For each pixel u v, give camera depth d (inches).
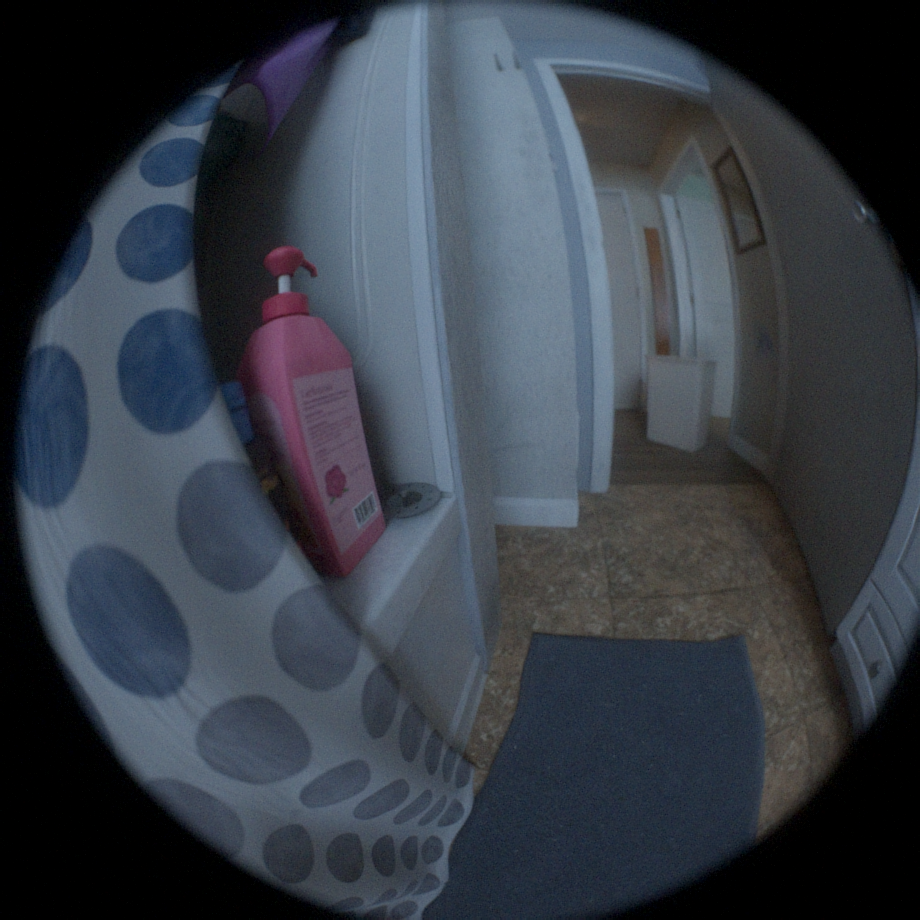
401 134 6.58
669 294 73.55
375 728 4.83
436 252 8.99
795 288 18.18
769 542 23.25
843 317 9.04
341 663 4.88
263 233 9.56
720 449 52.49
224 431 3.89
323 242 9.37
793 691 7.33
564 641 19.24
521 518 35.63
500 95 14.95
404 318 10.08
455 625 13.23
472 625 15.86
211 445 3.63
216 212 9.16
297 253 5.54
